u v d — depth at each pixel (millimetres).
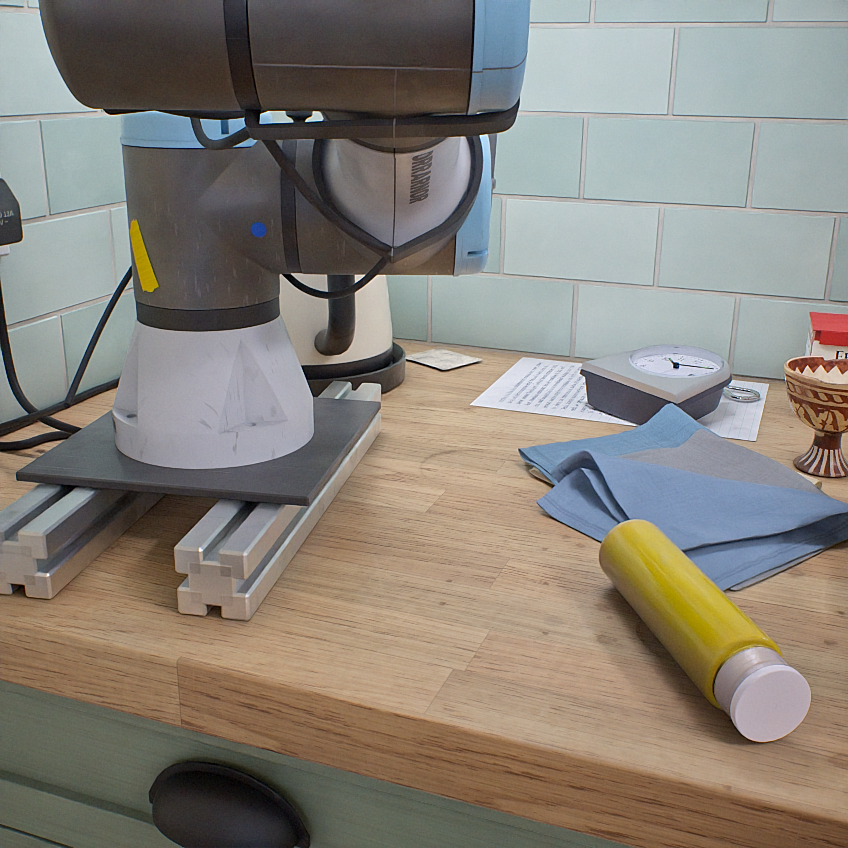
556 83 957
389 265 612
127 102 386
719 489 657
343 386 803
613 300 1000
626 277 988
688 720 464
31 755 640
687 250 960
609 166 962
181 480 603
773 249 933
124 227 924
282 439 639
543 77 960
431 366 1007
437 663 506
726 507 645
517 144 987
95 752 618
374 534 644
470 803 468
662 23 910
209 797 561
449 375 978
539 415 869
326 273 632
